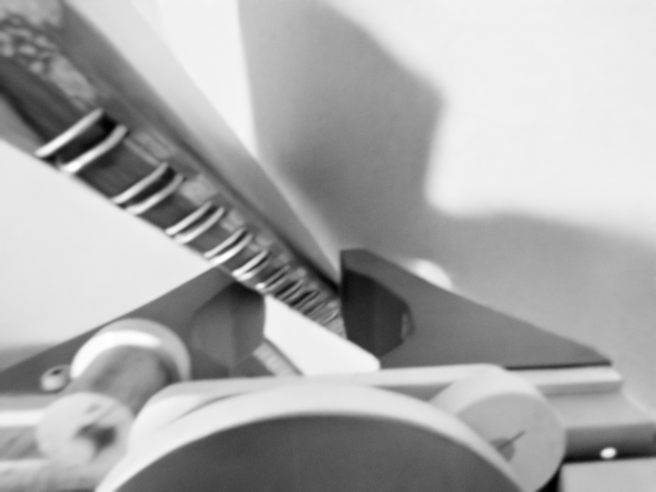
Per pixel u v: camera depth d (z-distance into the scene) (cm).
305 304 13.3
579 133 15.1
